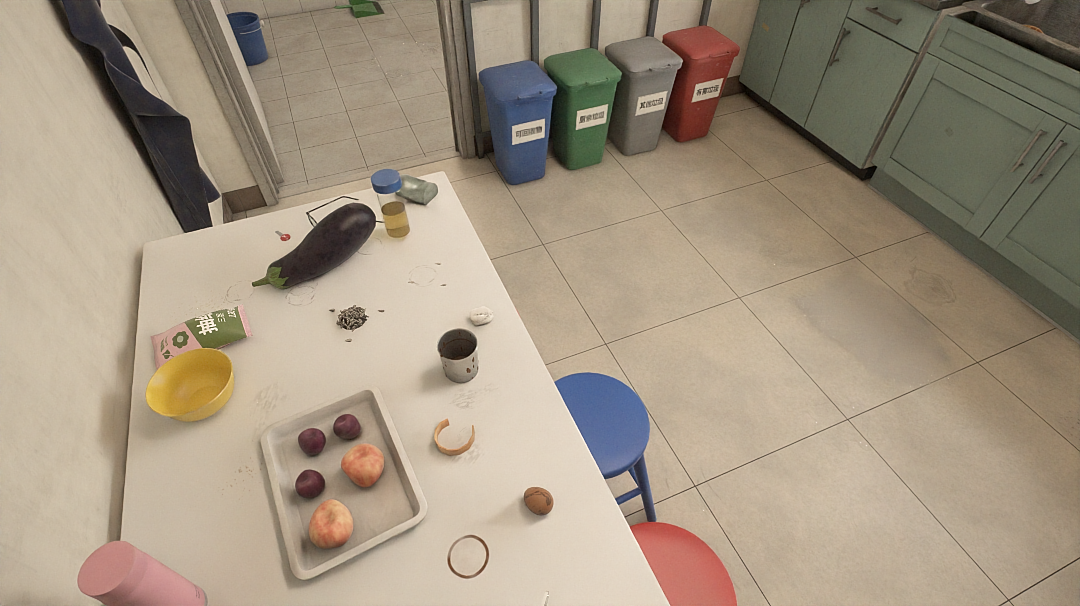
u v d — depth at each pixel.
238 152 2.464
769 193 2.717
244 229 1.442
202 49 2.134
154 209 1.638
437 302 1.267
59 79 1.287
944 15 2.181
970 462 1.785
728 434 1.859
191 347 1.139
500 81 2.456
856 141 2.660
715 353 2.081
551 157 2.936
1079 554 1.596
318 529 0.867
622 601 0.855
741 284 2.314
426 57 3.722
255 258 1.369
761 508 1.693
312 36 3.958
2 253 0.894
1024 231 2.105
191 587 0.822
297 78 3.543
